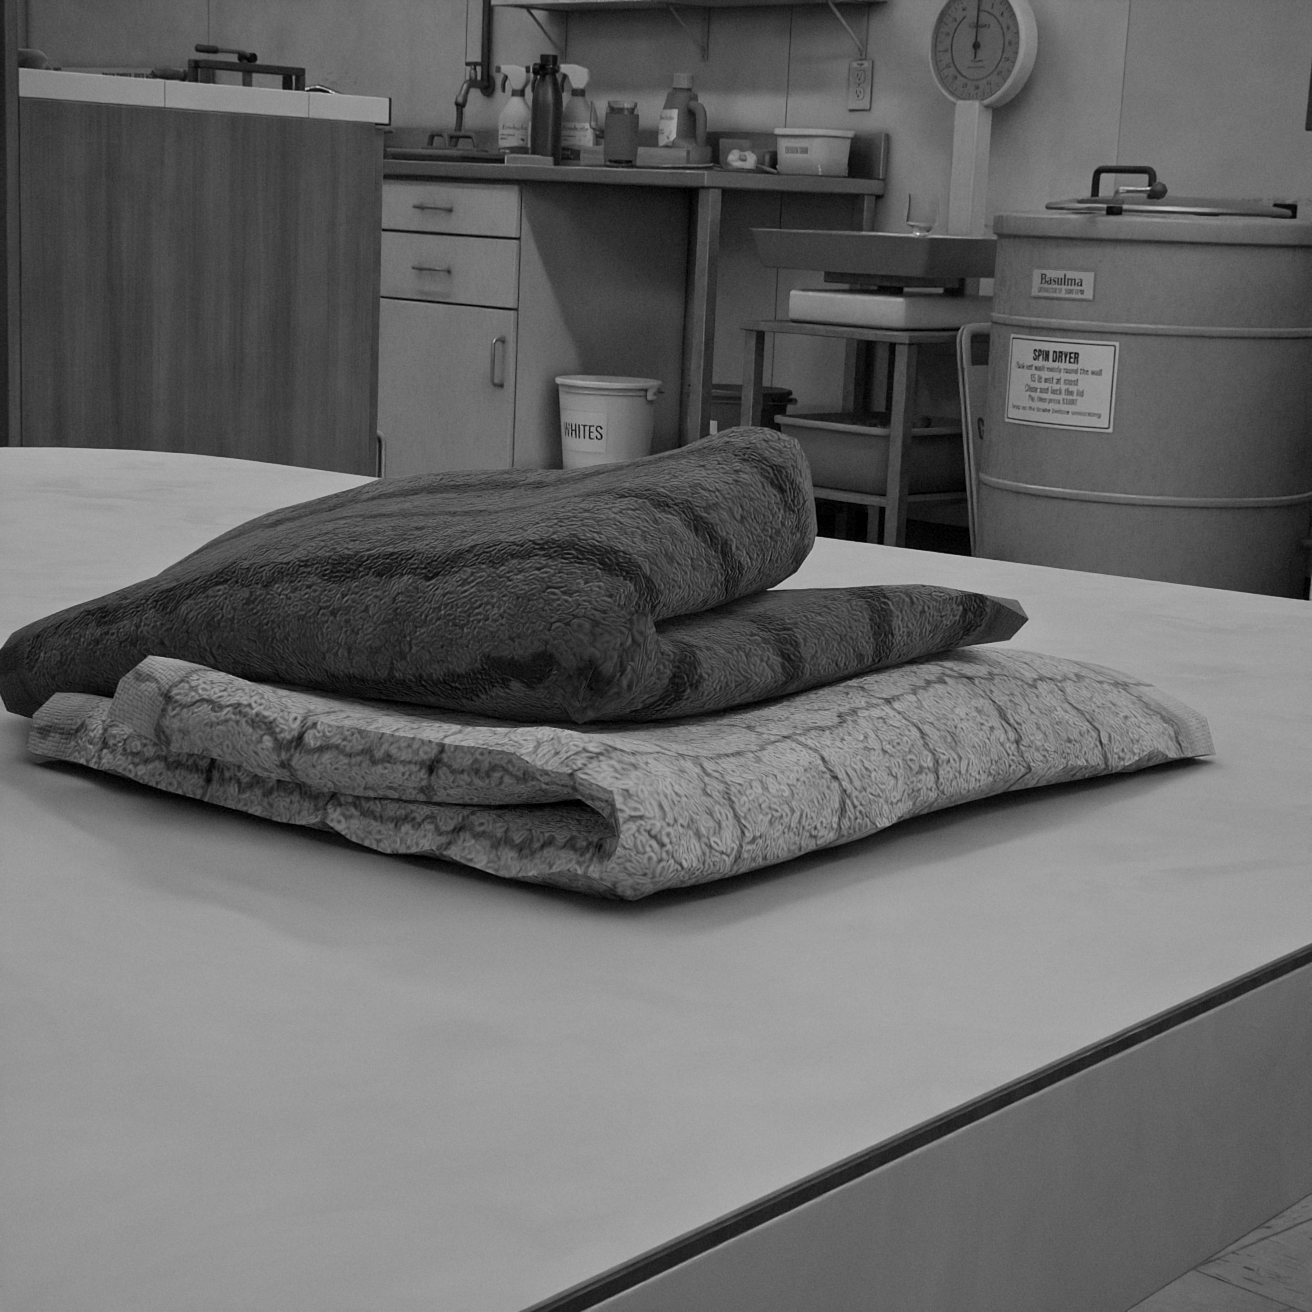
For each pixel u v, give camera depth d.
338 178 3.170
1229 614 0.674
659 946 0.353
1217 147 5.702
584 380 6.607
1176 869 0.408
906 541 6.410
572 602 0.398
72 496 0.815
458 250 6.582
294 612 0.425
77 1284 0.239
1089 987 0.343
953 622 0.445
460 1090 0.293
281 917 0.359
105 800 0.422
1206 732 0.489
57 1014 0.315
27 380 2.919
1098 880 0.399
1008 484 5.191
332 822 0.398
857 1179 0.279
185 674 0.415
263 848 0.396
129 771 0.428
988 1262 0.304
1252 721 0.531
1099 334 5.008
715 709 0.421
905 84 6.292
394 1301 0.238
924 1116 0.292
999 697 0.445
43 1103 0.285
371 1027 0.314
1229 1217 0.357
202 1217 0.255
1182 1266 0.347
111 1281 0.240
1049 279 5.064
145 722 0.416
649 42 6.885
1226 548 5.054
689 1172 0.272
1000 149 6.110
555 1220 0.258
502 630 0.401
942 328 5.820
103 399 2.990
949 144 6.214
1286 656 0.612
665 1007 0.327
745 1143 0.281
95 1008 0.317
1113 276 4.981
